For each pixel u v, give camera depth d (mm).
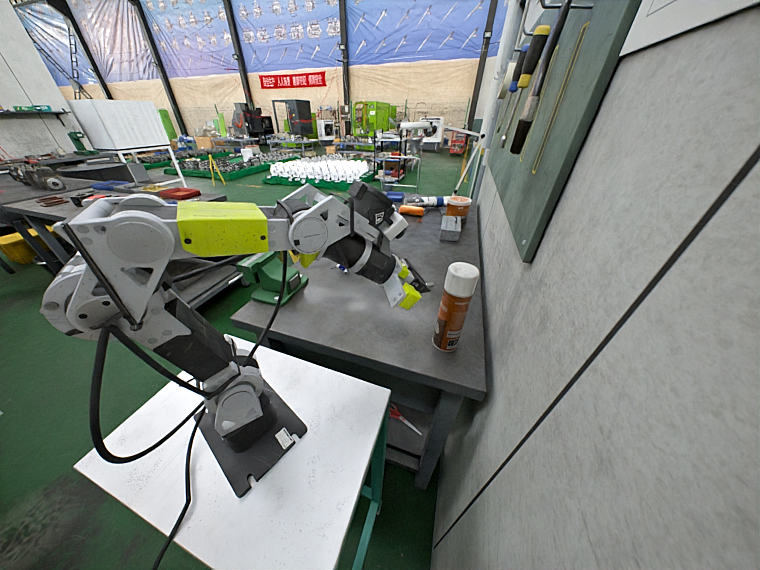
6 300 2126
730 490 125
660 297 187
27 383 1461
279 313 738
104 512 983
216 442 408
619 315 224
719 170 161
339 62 11380
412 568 861
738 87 159
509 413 434
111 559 878
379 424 440
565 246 351
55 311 201
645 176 225
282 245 279
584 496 223
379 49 10621
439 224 1333
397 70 10837
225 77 13482
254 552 310
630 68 279
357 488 364
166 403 473
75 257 219
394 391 789
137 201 234
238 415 359
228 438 364
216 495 358
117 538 922
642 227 217
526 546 298
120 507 996
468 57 9860
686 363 159
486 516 444
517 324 482
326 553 310
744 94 155
